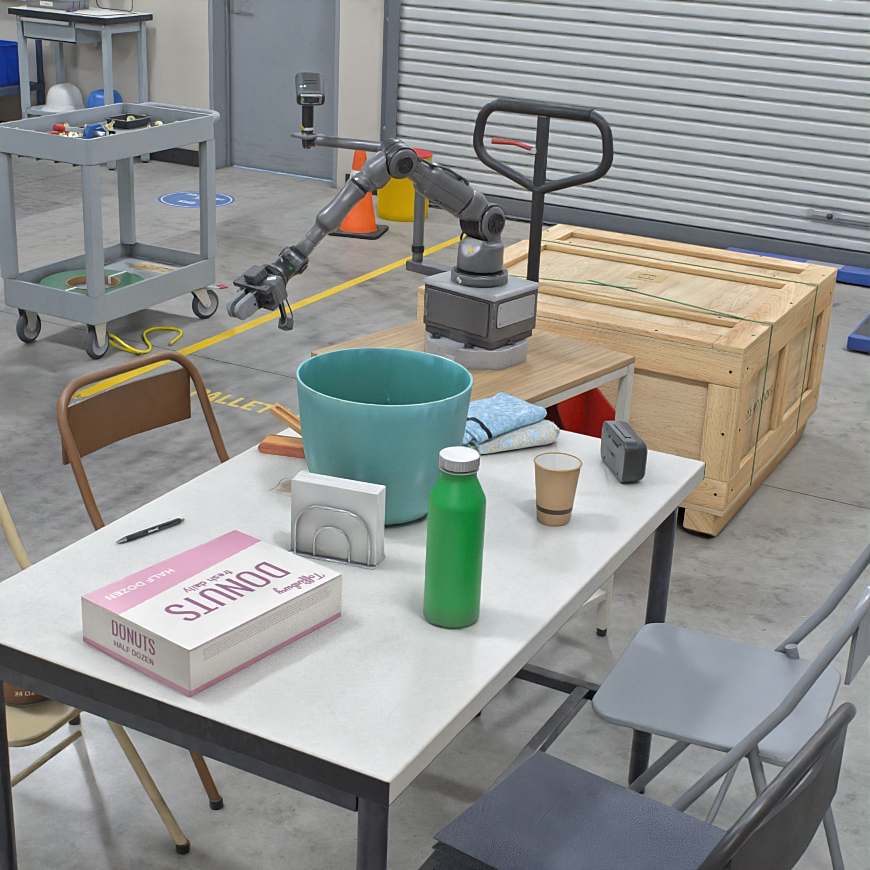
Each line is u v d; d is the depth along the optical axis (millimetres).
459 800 2948
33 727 2323
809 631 2631
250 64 8708
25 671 2005
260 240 7257
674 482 2657
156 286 5570
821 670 2228
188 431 4786
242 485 2557
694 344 3990
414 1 7831
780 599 3844
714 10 7084
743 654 2645
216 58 8663
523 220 7918
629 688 2516
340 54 8213
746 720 2436
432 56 7880
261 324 5934
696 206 7431
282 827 2839
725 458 4050
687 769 3087
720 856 1648
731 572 3982
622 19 7316
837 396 5408
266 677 1957
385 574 2258
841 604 3832
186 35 8672
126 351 5533
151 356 3054
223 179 8612
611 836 2014
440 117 7987
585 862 1956
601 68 7458
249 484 2562
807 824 1822
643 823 2047
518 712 3267
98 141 5103
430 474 2371
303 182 8638
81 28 8497
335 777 1785
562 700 3323
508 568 2297
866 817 2955
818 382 4924
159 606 1982
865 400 5380
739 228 7358
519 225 7823
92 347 5376
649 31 7269
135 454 4582
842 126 6965
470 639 2078
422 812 2904
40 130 5465
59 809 2861
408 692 1937
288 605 2016
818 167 7086
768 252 7319
